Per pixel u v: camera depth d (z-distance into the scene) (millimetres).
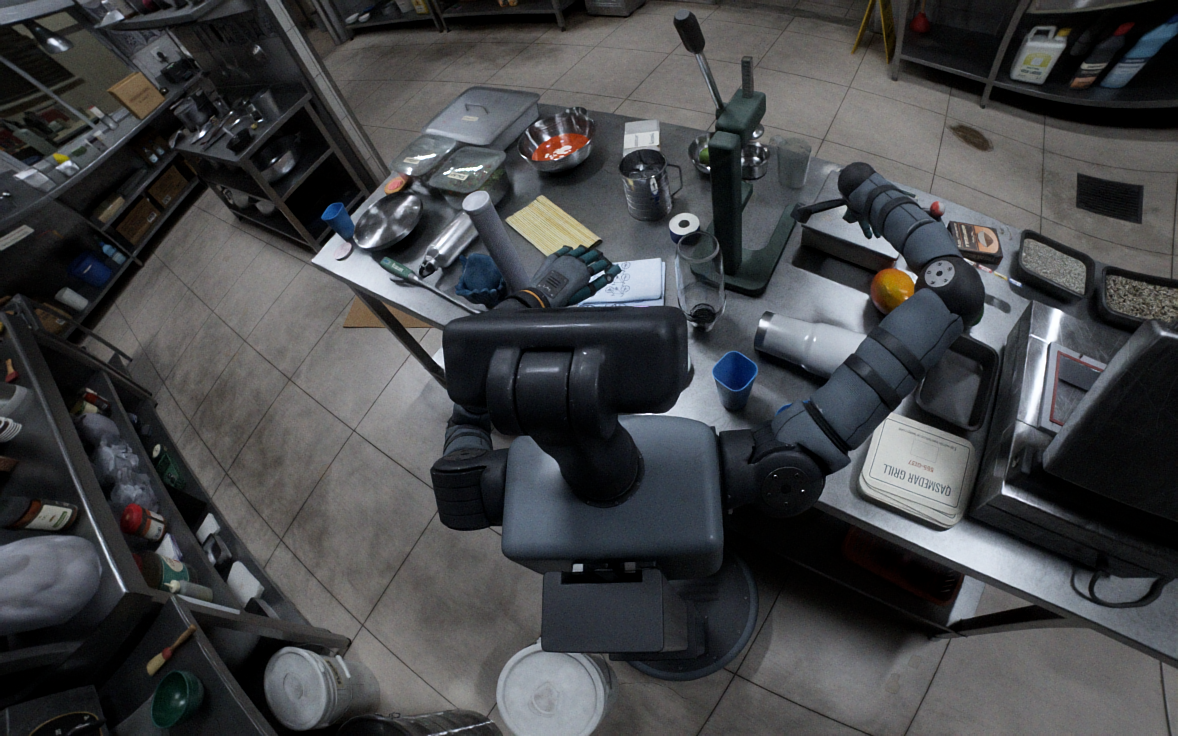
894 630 1365
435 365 1954
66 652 858
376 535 1905
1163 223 1760
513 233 1246
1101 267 852
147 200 3541
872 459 779
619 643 432
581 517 520
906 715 1219
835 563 1324
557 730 1158
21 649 825
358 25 4590
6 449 1292
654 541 493
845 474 809
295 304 2693
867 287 966
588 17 3663
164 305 3181
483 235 911
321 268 1388
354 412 2219
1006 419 690
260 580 1796
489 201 862
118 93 2993
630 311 378
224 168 2894
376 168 2781
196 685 832
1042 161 2082
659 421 552
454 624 1679
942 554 704
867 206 609
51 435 1275
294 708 1284
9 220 2779
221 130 2407
